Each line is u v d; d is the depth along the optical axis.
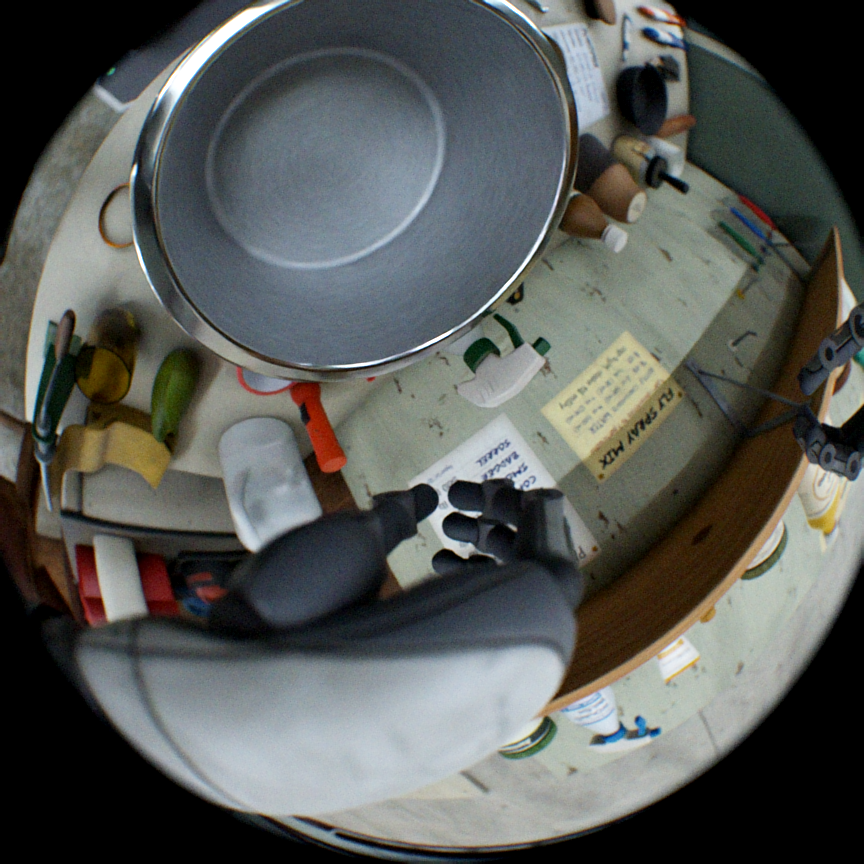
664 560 0.243
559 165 0.167
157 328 0.230
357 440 0.552
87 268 0.116
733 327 0.320
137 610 0.194
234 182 0.181
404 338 0.258
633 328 0.409
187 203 0.111
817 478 0.099
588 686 0.137
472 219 0.270
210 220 0.173
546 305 0.484
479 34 0.075
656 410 0.361
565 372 0.439
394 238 0.333
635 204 0.310
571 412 0.417
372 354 0.240
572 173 0.171
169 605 0.299
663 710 0.157
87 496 0.212
